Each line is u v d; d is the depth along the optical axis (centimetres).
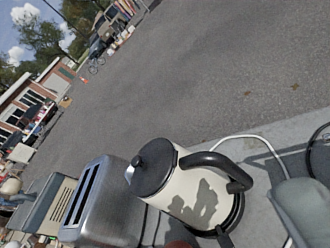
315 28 141.1
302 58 134.0
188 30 342.6
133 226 48.9
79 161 356.7
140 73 404.1
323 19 140.6
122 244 45.6
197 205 31.0
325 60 120.8
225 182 36.3
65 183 68.0
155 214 52.4
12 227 65.6
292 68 135.2
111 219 44.9
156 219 51.1
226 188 35.4
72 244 41.3
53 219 61.5
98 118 438.0
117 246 44.8
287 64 140.4
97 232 41.7
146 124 247.5
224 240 32.6
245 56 181.5
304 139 36.5
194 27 329.2
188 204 30.1
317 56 126.5
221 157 25.6
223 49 217.8
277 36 165.6
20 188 112.4
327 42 127.2
